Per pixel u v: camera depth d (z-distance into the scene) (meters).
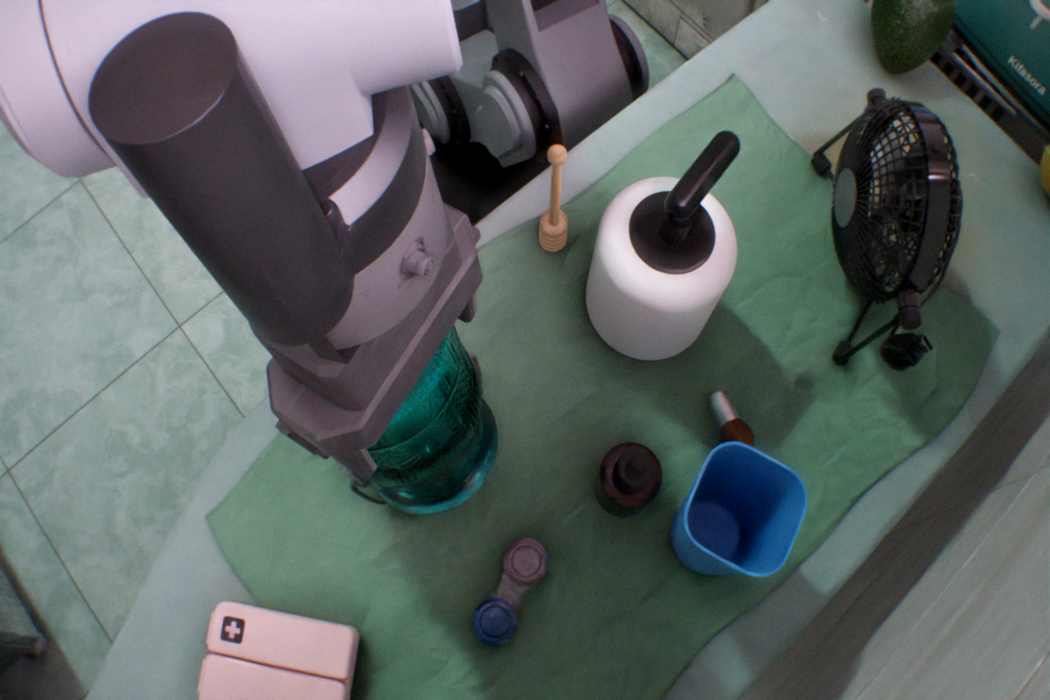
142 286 1.521
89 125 0.199
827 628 0.739
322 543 0.548
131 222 1.563
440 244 0.313
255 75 0.200
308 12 0.191
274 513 0.553
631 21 1.767
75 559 1.356
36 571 1.345
